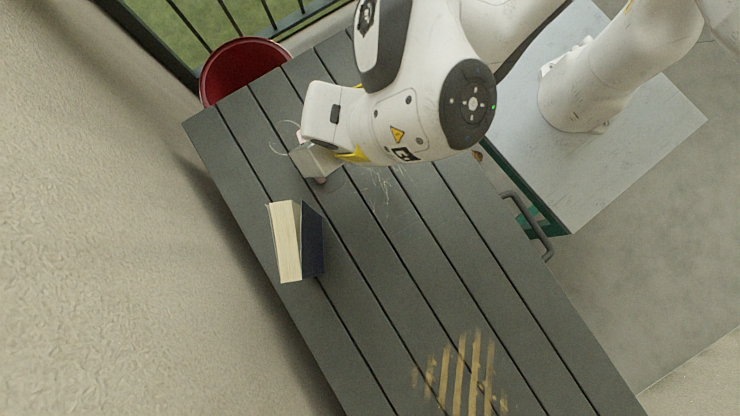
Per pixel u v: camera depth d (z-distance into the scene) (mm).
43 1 540
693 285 1117
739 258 1126
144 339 338
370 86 305
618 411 570
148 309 367
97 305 309
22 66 402
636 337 1100
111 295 331
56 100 426
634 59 465
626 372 1088
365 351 587
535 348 583
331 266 605
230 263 634
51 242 302
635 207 1150
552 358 581
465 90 253
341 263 605
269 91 646
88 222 358
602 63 508
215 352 434
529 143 663
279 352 611
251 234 614
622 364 1091
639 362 1091
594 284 1122
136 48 846
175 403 328
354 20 306
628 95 570
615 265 1128
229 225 743
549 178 654
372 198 618
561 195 650
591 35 688
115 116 545
